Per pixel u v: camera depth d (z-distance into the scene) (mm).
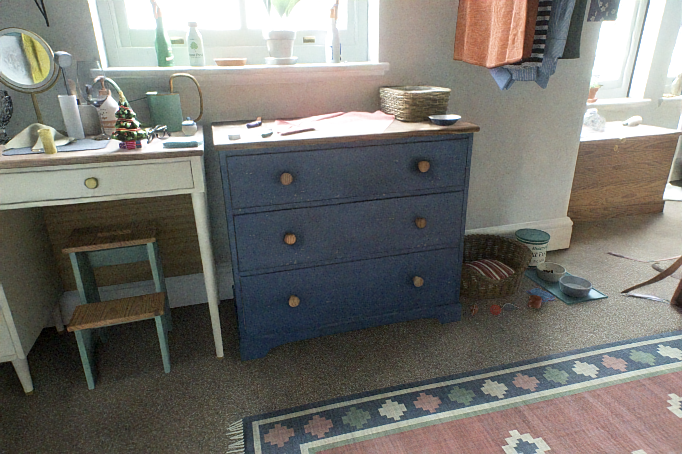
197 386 1478
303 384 1475
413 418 1326
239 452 1235
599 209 2758
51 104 1577
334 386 1463
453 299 1766
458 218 1642
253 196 1406
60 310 1756
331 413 1349
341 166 1450
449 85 1945
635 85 3257
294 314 1594
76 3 1499
